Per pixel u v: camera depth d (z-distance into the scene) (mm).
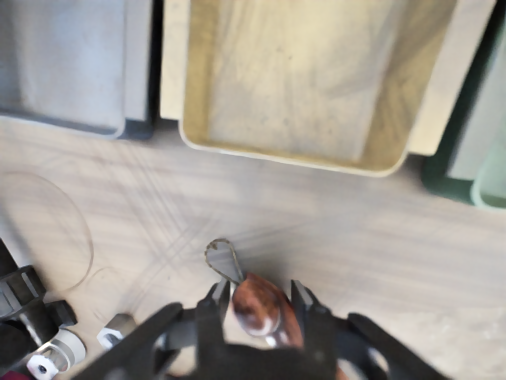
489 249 122
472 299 131
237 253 148
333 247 136
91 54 125
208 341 64
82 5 119
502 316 131
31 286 167
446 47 73
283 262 145
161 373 78
